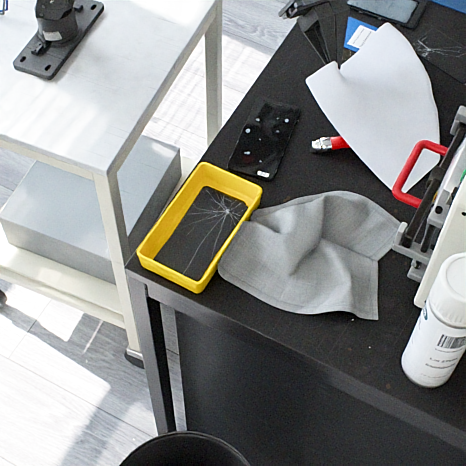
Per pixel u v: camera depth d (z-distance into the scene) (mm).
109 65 1357
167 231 1155
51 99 1316
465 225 912
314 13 1158
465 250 945
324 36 1172
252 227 1132
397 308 1097
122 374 1840
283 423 1423
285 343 1068
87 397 1810
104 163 1248
